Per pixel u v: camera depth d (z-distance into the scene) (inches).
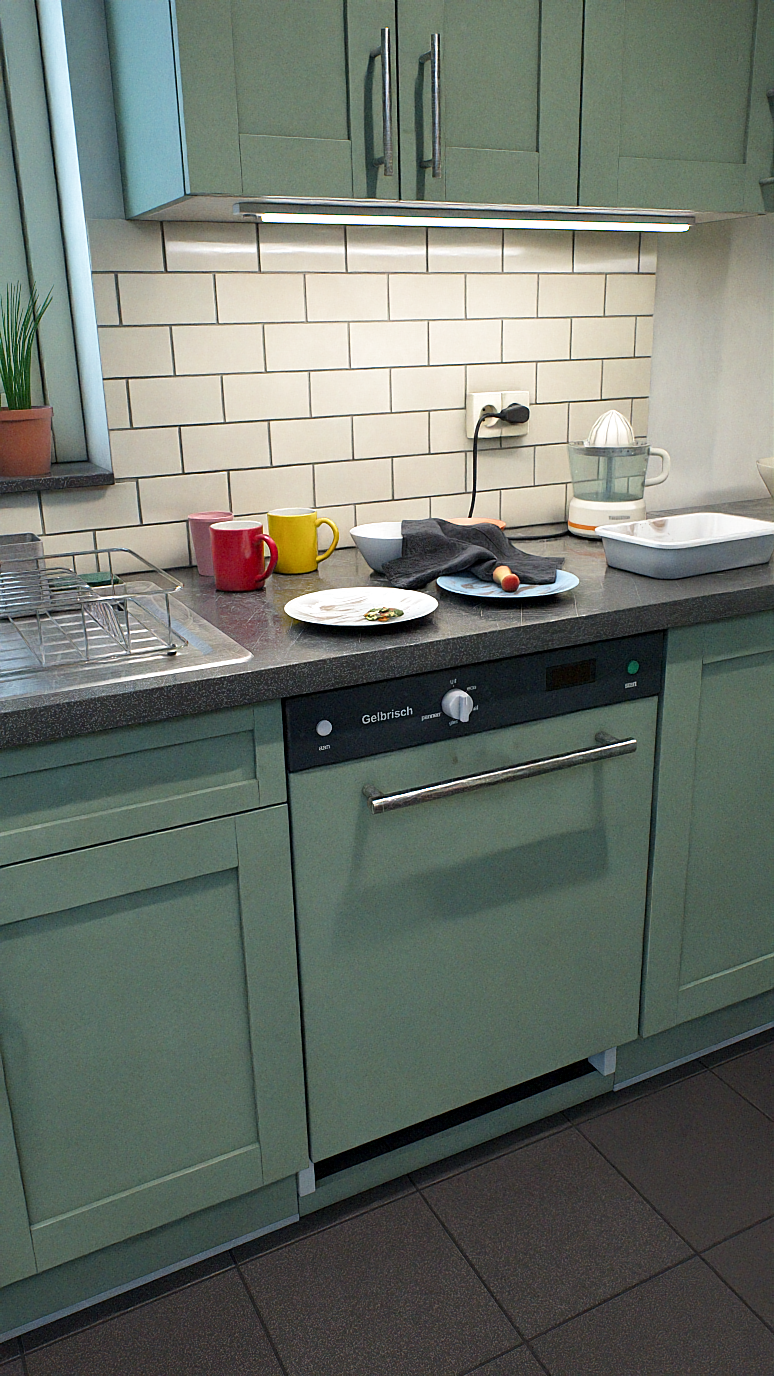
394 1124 62.12
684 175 65.31
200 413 68.46
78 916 49.43
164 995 52.72
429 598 58.26
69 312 69.53
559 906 63.33
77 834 47.95
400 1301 58.37
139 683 47.39
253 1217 62.25
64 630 56.91
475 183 59.23
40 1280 56.70
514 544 75.88
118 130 61.53
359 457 74.39
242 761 51.09
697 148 65.56
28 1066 50.40
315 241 68.77
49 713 45.03
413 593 59.54
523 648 55.54
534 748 59.05
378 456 75.03
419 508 77.69
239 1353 55.63
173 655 51.69
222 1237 61.60
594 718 60.46
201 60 51.11
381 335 72.63
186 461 68.91
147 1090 53.81
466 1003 62.06
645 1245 61.54
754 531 65.79
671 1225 62.93
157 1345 56.18
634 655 60.31
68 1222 53.48
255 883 52.96
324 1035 57.90
